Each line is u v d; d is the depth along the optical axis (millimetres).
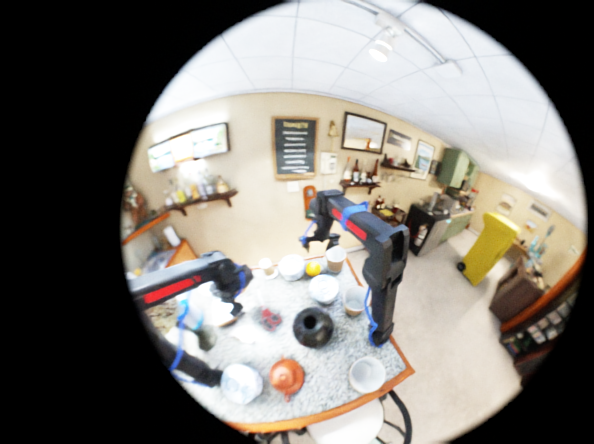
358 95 832
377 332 294
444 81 363
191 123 387
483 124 588
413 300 1520
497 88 191
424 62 280
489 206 3001
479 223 3423
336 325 407
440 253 2461
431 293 1616
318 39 208
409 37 154
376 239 187
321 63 392
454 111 642
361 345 351
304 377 230
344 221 272
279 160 1020
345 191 1548
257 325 332
